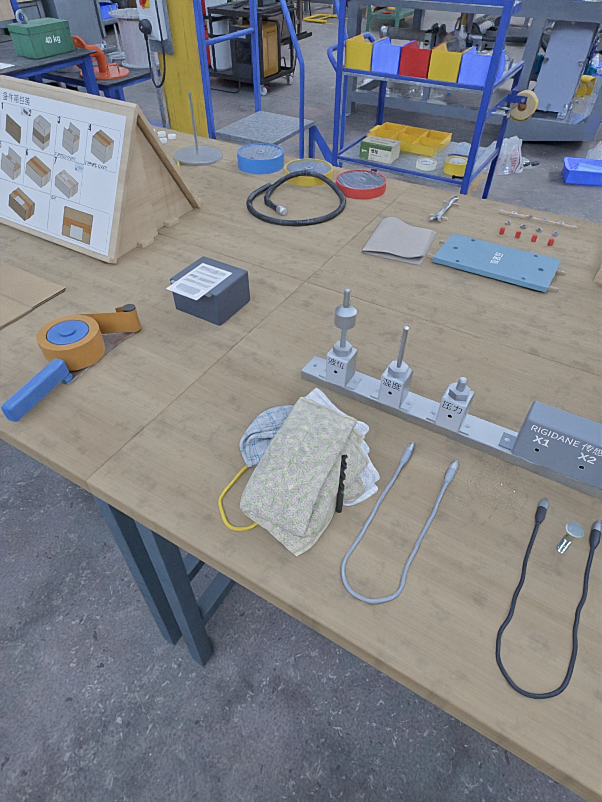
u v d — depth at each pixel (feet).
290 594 2.058
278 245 4.140
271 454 2.251
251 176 5.165
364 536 2.245
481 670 1.859
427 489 2.424
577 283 3.724
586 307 3.506
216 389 2.920
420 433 2.679
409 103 14.194
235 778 3.759
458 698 1.794
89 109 3.719
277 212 4.531
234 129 9.427
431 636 1.942
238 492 2.411
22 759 3.849
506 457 2.526
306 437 2.275
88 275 3.803
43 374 2.785
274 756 3.853
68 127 3.839
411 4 12.797
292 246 4.128
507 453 2.507
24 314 3.427
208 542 2.224
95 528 5.236
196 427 2.709
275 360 3.105
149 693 4.155
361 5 13.559
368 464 2.454
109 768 3.805
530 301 3.560
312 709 4.072
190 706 4.088
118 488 2.428
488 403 2.840
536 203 10.819
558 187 11.405
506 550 2.199
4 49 9.259
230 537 2.241
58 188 3.994
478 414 2.779
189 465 2.527
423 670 1.858
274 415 2.559
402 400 2.693
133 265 3.909
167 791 3.707
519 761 3.838
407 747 3.895
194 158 5.427
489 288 3.680
